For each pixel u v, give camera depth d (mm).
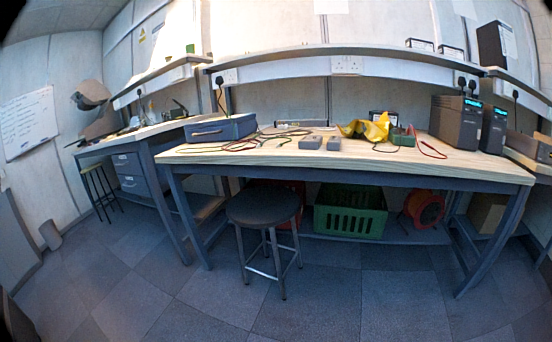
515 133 389
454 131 521
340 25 814
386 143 591
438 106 636
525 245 579
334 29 836
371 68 702
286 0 807
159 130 781
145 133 702
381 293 786
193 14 955
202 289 885
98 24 973
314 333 649
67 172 1248
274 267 1043
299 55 834
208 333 642
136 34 1121
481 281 602
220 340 616
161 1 919
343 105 1033
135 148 735
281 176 589
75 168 1367
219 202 1449
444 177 429
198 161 615
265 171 598
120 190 1810
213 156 586
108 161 1887
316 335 639
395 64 656
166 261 1062
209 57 1035
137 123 1334
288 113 1152
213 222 1491
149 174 766
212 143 765
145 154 732
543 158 238
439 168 394
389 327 601
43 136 824
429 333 497
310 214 1224
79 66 1071
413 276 829
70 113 1166
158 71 985
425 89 824
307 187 1345
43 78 593
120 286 792
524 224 619
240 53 1046
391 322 622
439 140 655
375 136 593
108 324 518
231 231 1377
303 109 1114
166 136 900
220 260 1101
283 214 667
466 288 548
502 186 350
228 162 579
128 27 1094
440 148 532
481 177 350
